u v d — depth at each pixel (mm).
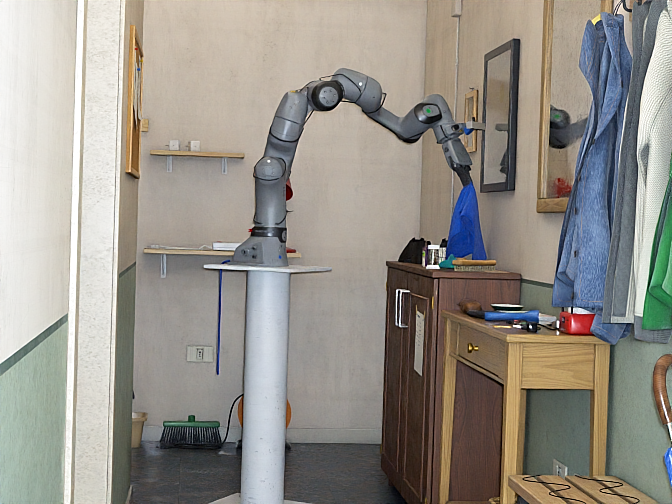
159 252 5677
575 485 3018
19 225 1464
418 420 4266
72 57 2021
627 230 2697
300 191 5914
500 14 4498
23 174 1485
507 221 4312
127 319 4034
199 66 5843
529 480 3029
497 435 4111
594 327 2945
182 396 5877
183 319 5867
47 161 1722
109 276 3212
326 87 4306
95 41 3191
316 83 4357
